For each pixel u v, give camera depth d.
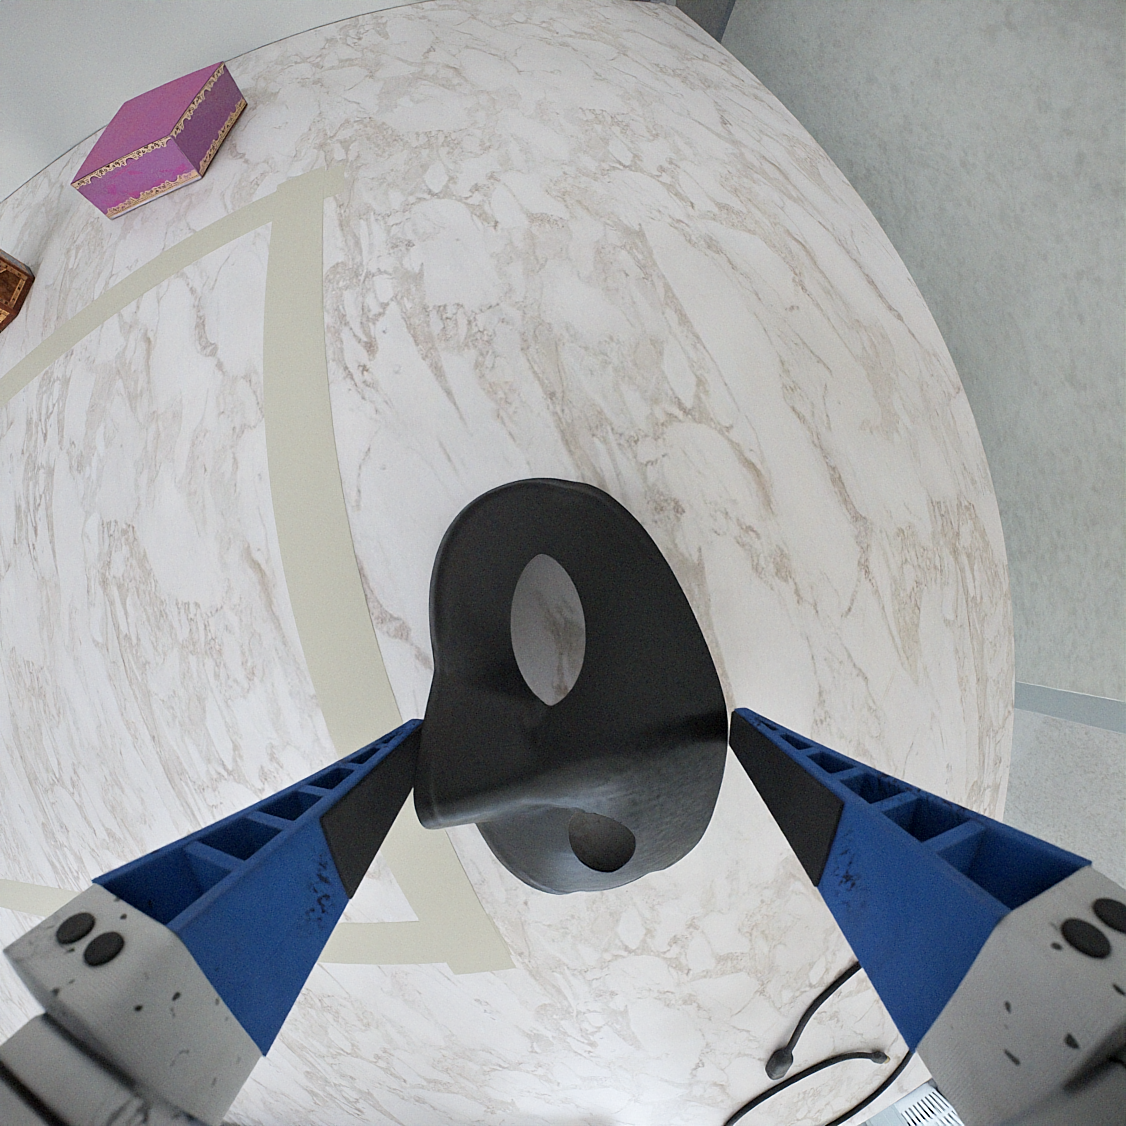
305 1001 0.122
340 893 0.055
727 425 0.149
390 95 0.151
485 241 0.147
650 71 0.164
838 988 0.139
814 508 0.149
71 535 0.128
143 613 0.131
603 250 0.150
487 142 0.151
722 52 0.173
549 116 0.155
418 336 0.144
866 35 0.122
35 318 0.129
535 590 0.142
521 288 0.147
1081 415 0.130
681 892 0.139
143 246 0.137
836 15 0.127
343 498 0.139
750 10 0.180
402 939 0.130
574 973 0.134
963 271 0.178
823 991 0.139
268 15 0.128
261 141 0.145
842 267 0.159
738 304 0.152
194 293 0.138
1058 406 0.145
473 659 0.116
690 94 0.164
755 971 0.138
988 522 0.158
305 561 0.137
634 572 0.120
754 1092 0.131
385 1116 0.116
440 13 0.161
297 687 0.135
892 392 0.156
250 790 0.130
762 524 0.147
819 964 0.140
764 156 0.162
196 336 0.138
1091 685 0.143
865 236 0.163
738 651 0.145
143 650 0.130
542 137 0.153
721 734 0.107
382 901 0.131
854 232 0.163
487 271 0.147
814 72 0.181
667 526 0.145
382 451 0.141
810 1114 0.131
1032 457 0.178
